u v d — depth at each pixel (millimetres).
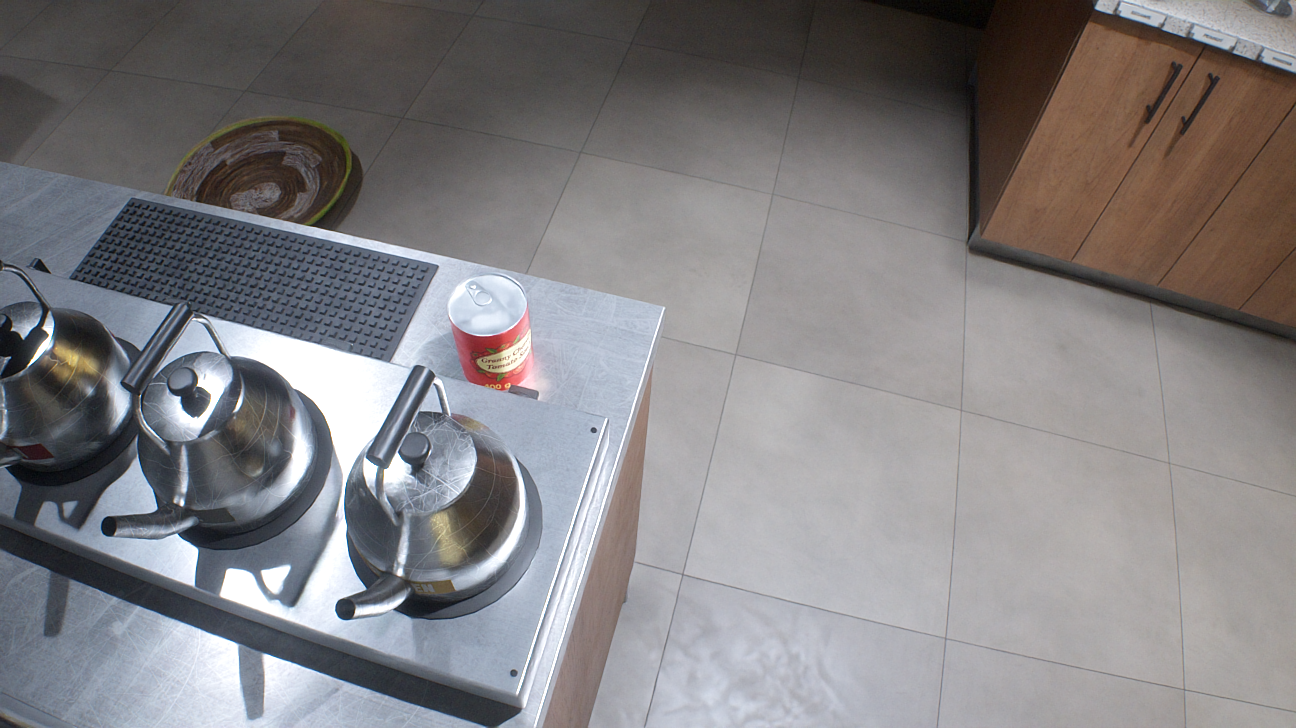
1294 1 1661
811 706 1642
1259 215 1890
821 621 1741
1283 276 2014
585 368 984
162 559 760
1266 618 1766
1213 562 1844
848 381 2081
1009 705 1651
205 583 751
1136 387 2120
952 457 1975
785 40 2869
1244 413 2092
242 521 758
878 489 1919
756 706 1638
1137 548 1859
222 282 1024
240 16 2841
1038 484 1944
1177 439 2035
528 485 823
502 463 735
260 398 741
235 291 1017
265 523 779
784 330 2158
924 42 2928
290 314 998
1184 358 2185
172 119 2517
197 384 698
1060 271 2331
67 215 1086
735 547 1826
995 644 1724
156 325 910
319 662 781
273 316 994
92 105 2553
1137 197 1973
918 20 3009
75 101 2564
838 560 1819
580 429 865
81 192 1111
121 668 760
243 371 744
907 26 2979
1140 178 1924
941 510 1896
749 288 2228
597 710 1620
